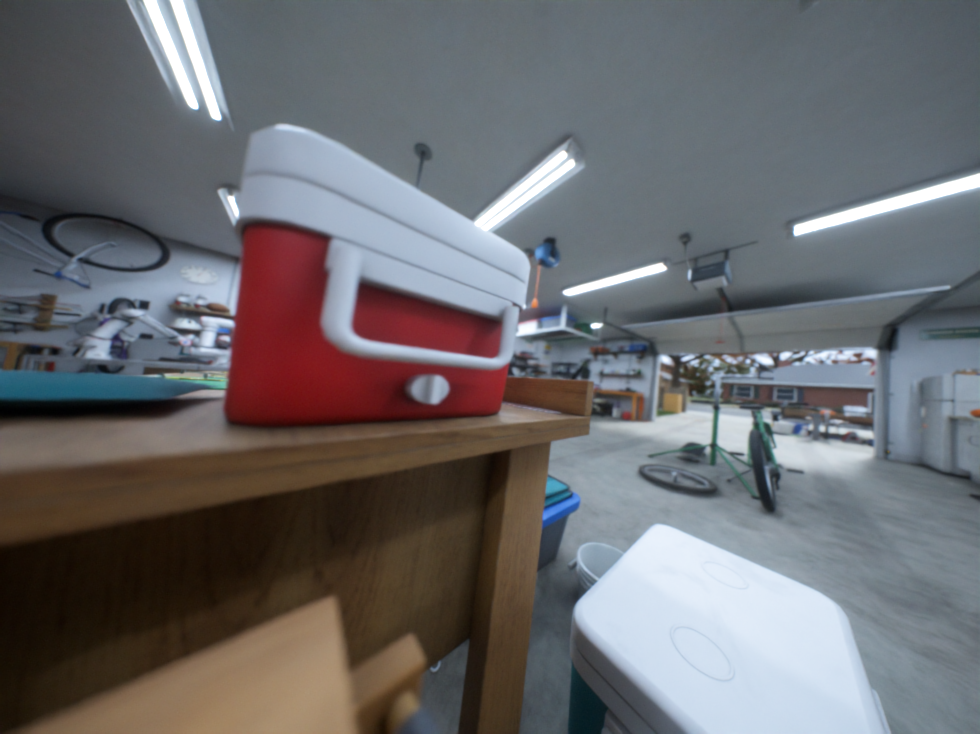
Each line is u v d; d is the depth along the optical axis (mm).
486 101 1135
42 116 1362
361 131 1319
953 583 981
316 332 168
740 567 576
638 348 5834
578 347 7117
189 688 85
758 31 859
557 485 984
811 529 1319
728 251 2147
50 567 135
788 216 1714
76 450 104
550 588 822
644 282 2929
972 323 2936
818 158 1291
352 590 234
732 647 391
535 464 349
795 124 1140
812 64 933
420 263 205
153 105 1259
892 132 1145
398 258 194
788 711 316
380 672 119
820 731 299
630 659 363
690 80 1006
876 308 2593
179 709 80
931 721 542
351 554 232
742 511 1470
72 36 1005
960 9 781
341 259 149
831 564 1045
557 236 2136
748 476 2127
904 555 1145
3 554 127
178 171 1695
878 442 3295
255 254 157
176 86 1130
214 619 176
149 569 157
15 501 86
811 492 1857
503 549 312
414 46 962
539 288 3346
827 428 4608
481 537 336
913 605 858
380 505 248
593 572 851
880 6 787
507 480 314
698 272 2199
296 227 159
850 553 1131
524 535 338
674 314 4058
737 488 1832
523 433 258
